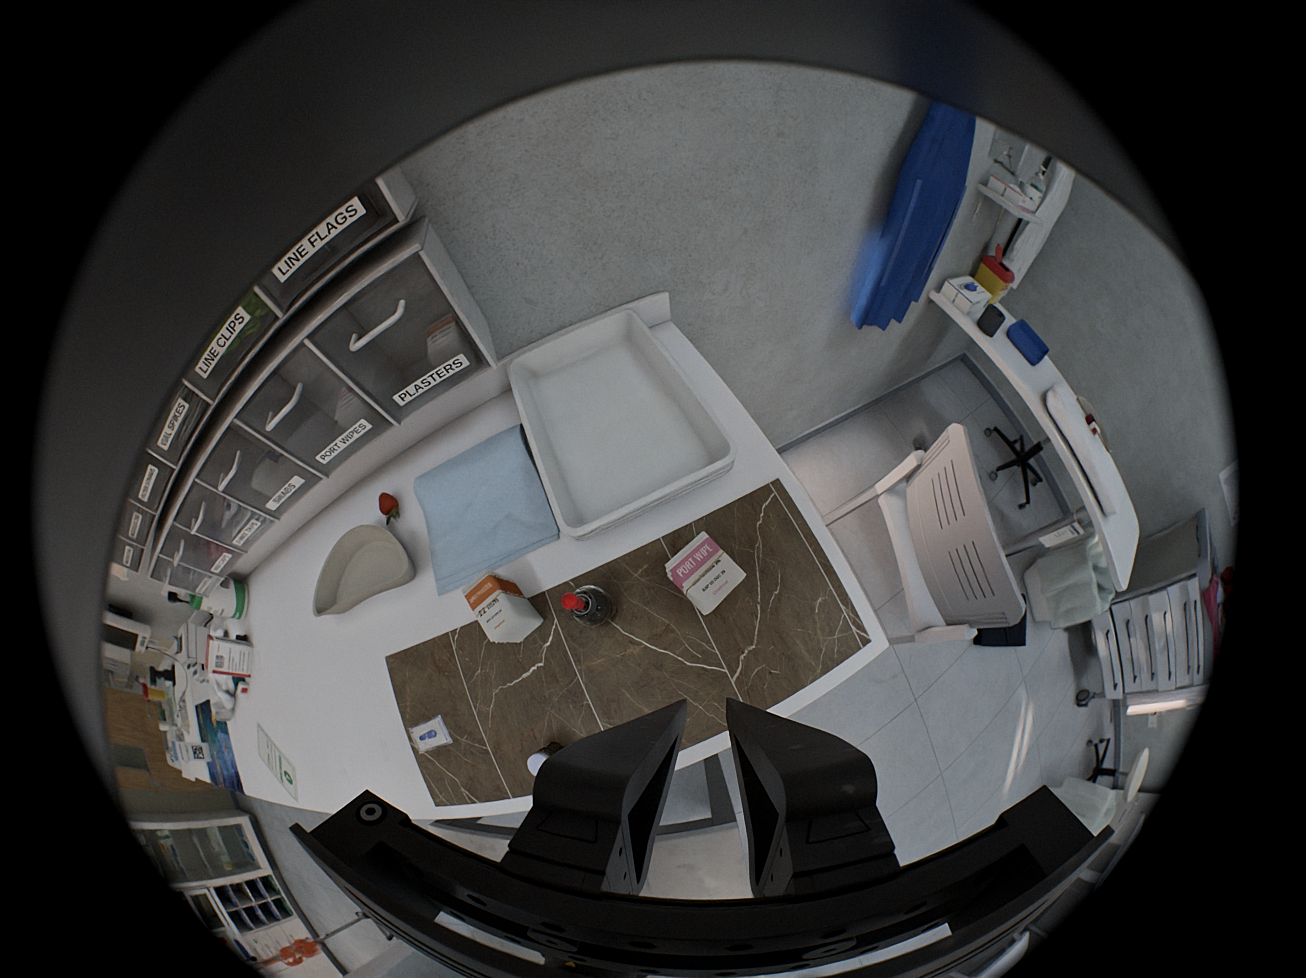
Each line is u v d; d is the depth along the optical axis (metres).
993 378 1.257
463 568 0.415
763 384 0.872
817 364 0.888
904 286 0.551
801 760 0.051
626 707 0.329
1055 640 0.736
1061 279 0.488
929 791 0.697
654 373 0.465
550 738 0.323
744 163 0.317
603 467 0.422
